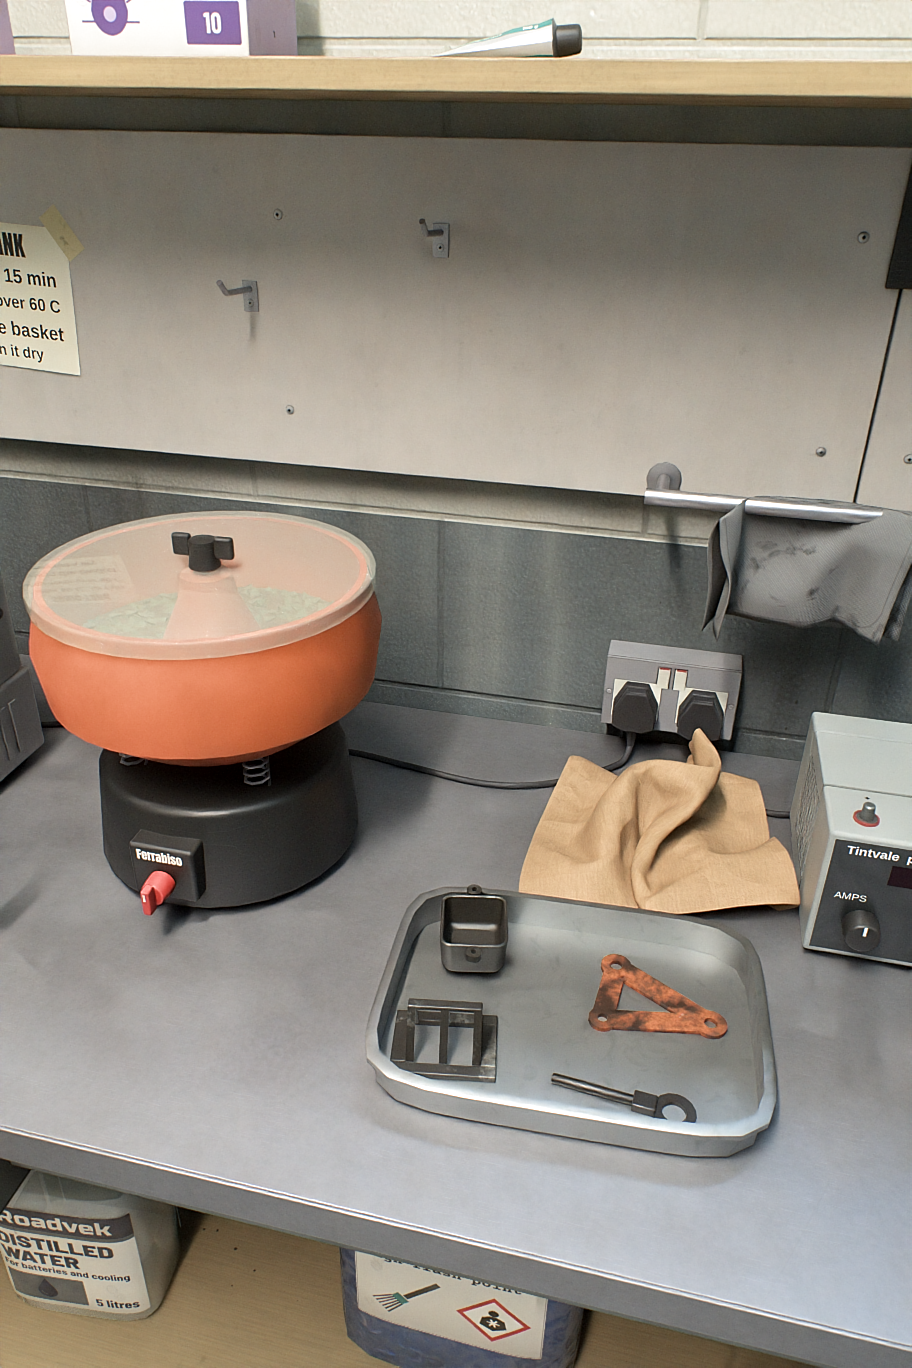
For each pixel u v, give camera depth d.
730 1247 0.634
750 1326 0.605
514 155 0.897
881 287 0.879
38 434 1.146
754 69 0.667
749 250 0.889
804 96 0.668
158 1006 0.799
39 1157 0.704
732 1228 0.645
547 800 1.057
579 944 0.864
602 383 0.973
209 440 1.099
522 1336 1.072
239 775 0.887
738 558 0.966
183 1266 1.272
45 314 1.073
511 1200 0.659
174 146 0.962
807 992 0.825
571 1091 0.730
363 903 0.910
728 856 0.920
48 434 1.143
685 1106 0.716
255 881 0.881
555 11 0.869
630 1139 0.687
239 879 0.875
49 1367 1.165
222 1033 0.776
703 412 0.963
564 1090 0.731
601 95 0.704
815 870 0.841
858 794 0.844
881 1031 0.790
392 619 1.191
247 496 1.160
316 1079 0.740
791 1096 0.735
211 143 0.953
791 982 0.835
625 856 0.950
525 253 0.934
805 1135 0.706
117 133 0.969
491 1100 0.687
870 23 0.822
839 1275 0.619
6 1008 0.794
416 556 1.145
